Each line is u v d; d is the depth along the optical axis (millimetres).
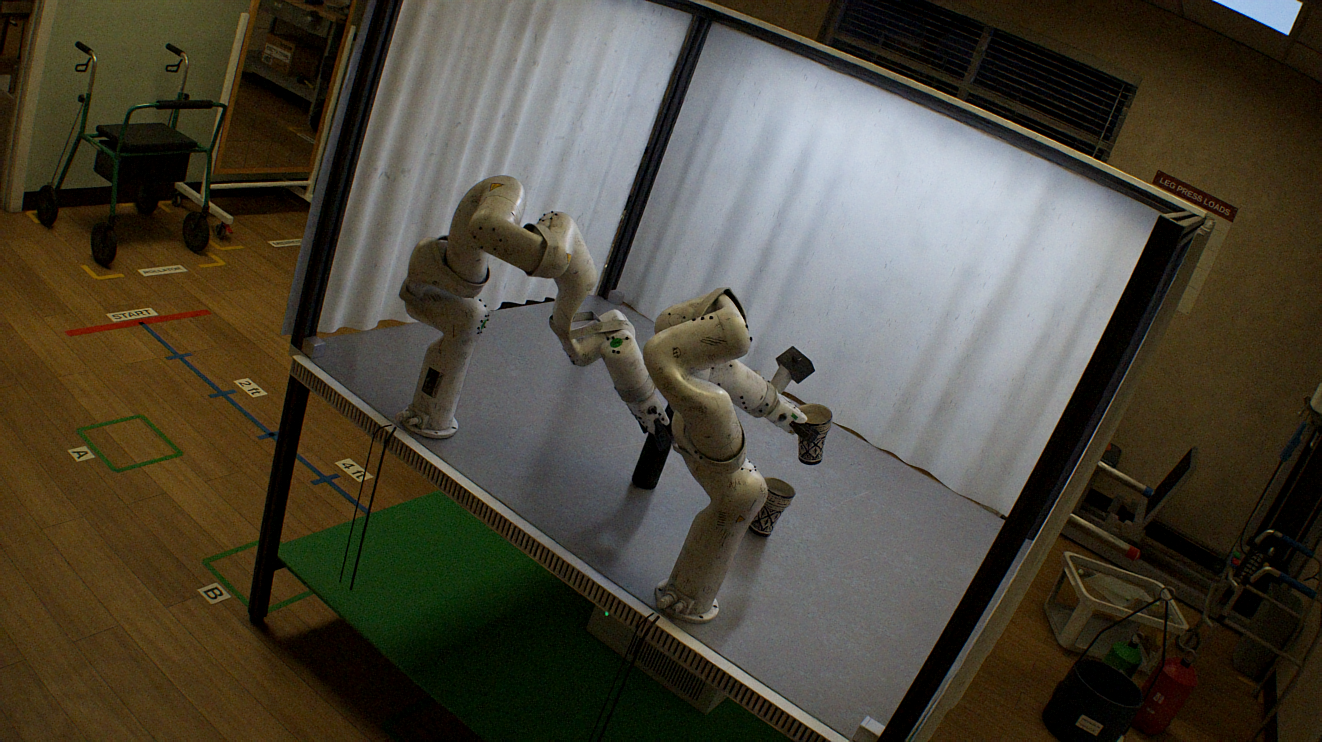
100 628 2269
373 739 2334
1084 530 2968
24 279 3663
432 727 2449
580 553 1909
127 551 2571
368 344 2398
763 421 2822
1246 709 3912
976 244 2719
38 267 3800
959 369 2792
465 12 2242
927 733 1609
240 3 4776
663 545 2041
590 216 3068
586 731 2320
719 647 1783
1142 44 5080
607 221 3190
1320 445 4564
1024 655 3791
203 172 5109
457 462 2053
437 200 2477
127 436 3047
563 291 1955
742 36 2993
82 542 2518
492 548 2880
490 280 2832
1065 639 3942
